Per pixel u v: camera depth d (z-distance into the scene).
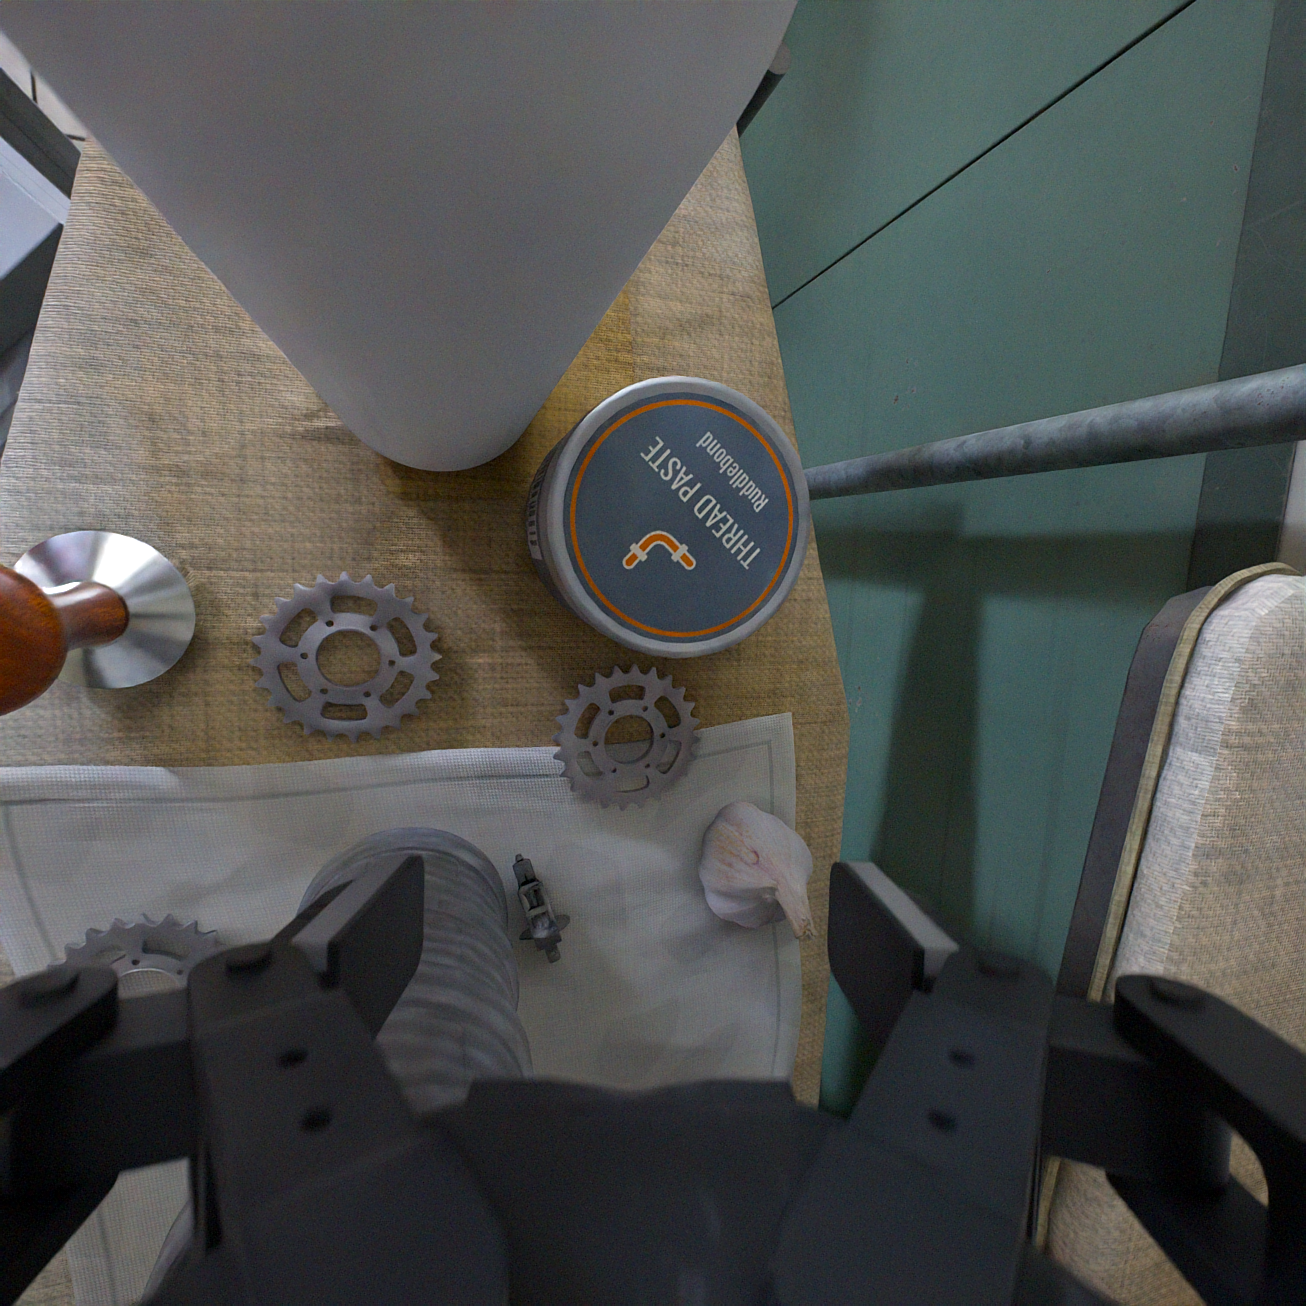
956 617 0.465
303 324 0.097
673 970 0.344
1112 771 0.222
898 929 0.097
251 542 0.261
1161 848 0.201
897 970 0.096
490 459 0.267
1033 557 0.403
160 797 0.264
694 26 0.053
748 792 0.340
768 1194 0.051
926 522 0.494
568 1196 0.050
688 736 0.321
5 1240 0.065
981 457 0.361
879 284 0.545
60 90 0.057
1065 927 0.384
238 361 0.250
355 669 0.279
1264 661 0.187
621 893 0.328
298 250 0.068
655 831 0.328
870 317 0.558
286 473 0.260
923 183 0.494
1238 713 0.189
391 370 0.110
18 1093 0.063
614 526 0.226
